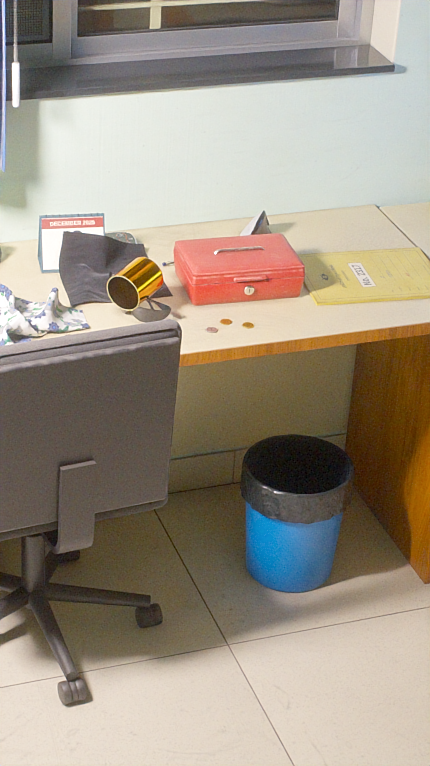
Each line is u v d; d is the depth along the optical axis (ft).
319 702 11.890
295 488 13.255
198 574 13.075
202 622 12.575
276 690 11.972
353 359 13.826
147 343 10.361
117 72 12.089
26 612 12.560
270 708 11.807
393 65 12.548
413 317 11.641
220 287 11.554
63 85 11.813
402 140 13.003
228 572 13.118
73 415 10.430
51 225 11.810
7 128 11.830
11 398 10.153
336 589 13.011
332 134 12.760
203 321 11.422
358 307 11.721
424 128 13.014
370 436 13.741
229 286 11.569
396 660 12.329
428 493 12.834
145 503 11.349
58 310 11.280
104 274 11.914
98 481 10.844
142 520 13.643
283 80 12.377
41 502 10.752
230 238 11.928
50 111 11.874
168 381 10.581
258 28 12.639
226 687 11.970
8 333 10.990
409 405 12.948
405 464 13.163
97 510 10.993
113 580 12.949
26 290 11.659
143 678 12.003
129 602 12.333
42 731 11.481
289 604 12.819
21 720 11.562
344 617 12.722
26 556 11.995
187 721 11.647
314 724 11.693
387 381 13.277
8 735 11.429
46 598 12.135
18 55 12.019
